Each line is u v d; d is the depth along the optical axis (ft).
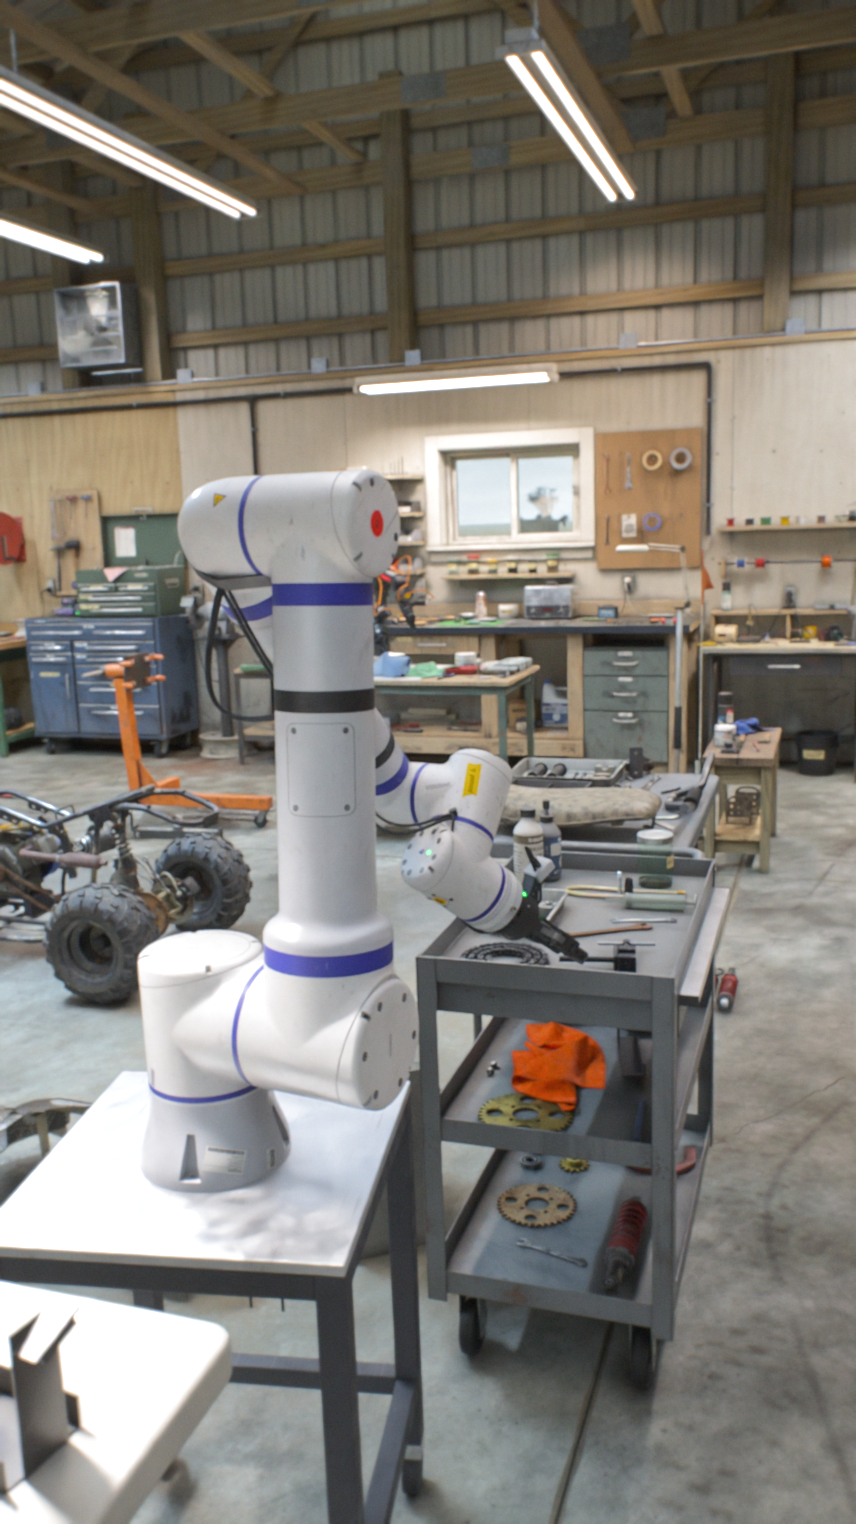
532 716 19.448
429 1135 6.887
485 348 25.210
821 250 22.939
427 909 15.783
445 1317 7.646
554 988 6.487
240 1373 6.258
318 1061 4.614
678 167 23.399
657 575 24.388
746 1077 10.761
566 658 25.294
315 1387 6.208
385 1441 5.702
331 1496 4.664
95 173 27.040
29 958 14.463
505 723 17.849
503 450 25.238
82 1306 3.962
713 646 22.635
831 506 23.125
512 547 25.053
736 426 23.384
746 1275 7.961
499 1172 8.327
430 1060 6.793
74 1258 4.626
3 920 14.355
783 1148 9.535
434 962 6.669
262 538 4.520
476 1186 7.948
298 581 4.469
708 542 23.958
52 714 27.593
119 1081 6.026
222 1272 4.549
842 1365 7.091
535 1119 7.032
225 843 14.906
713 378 23.348
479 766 5.920
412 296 25.230
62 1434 3.349
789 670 22.170
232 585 4.748
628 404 23.932
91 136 18.289
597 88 19.585
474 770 5.910
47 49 17.252
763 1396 6.865
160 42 26.129
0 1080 11.223
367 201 25.439
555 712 24.396
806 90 22.468
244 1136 5.043
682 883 8.303
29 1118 8.966
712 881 8.263
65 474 28.163
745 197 23.022
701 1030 7.899
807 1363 7.118
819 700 23.872
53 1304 3.268
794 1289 7.801
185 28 17.081
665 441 23.765
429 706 26.448
